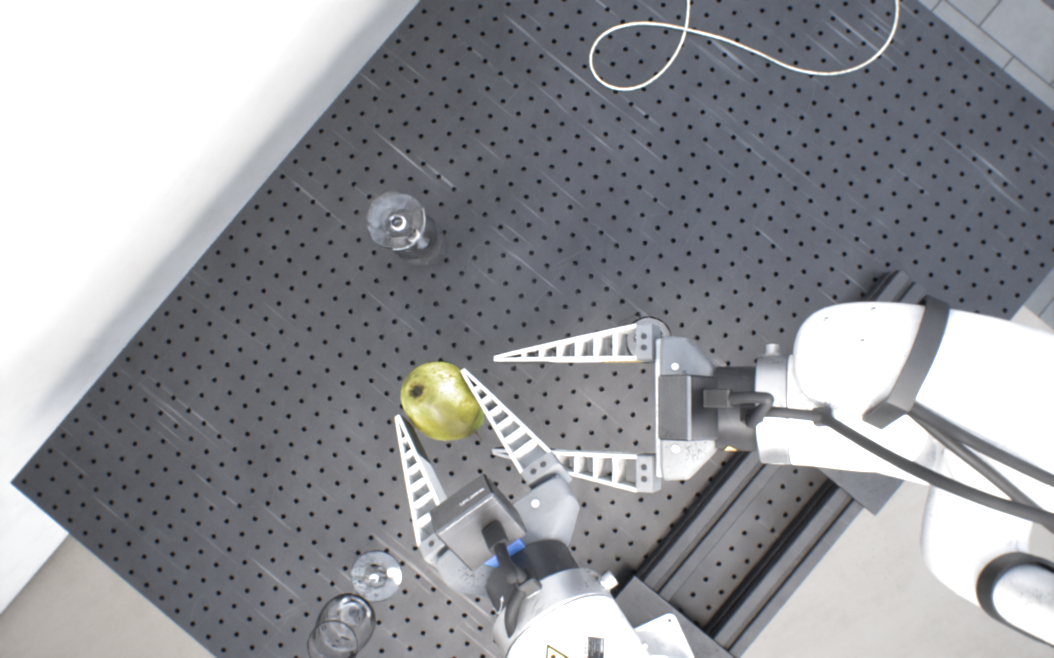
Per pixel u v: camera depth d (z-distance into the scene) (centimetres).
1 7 58.5
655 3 94.3
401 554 92.6
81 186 82.4
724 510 89.5
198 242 116.1
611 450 93.0
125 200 91.4
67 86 70.2
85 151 78.8
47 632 162.9
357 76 94.1
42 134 71.9
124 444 93.0
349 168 93.8
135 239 99.8
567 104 94.0
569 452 56.6
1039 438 38.8
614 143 93.9
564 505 49.5
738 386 51.0
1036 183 93.8
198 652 162.8
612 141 93.9
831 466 49.7
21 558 148.7
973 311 93.4
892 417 42.3
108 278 101.0
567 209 93.7
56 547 161.9
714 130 93.9
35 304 90.9
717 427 48.7
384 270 93.5
